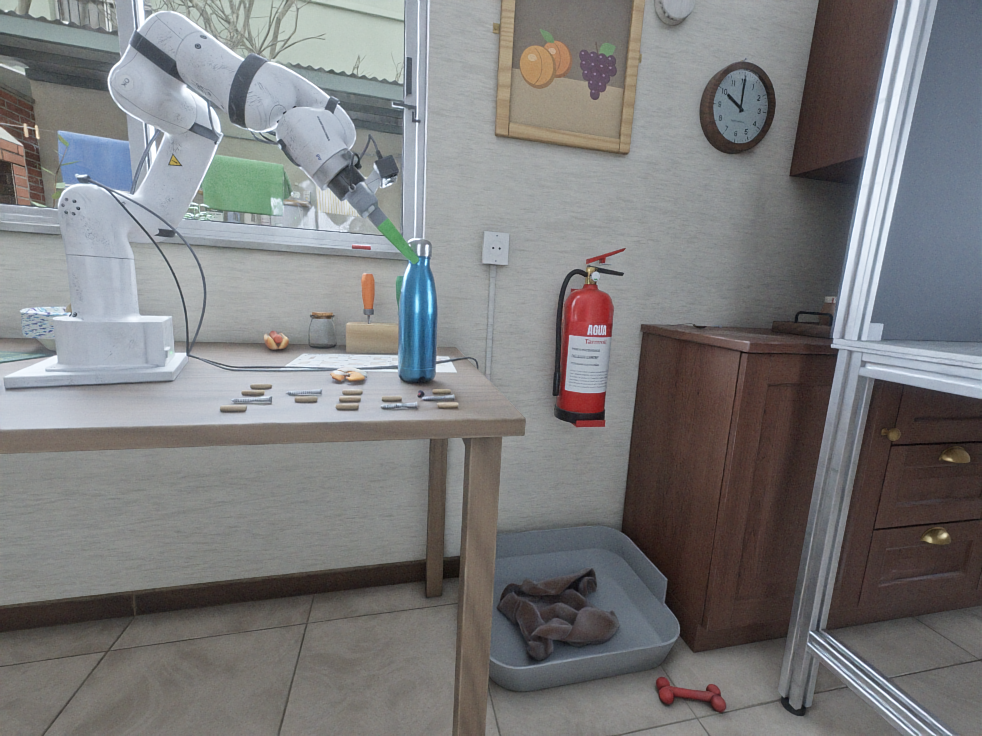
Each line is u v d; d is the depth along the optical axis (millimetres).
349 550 1320
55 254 1024
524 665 1097
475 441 628
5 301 1017
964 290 990
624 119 1272
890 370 833
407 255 736
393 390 725
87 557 1151
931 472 1236
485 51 1171
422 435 580
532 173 1257
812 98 1390
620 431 1480
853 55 1271
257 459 1210
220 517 1213
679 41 1294
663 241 1396
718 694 1029
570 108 1241
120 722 922
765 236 1484
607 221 1338
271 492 1234
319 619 1217
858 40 1259
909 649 1238
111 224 682
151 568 1193
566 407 1261
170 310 1098
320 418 559
